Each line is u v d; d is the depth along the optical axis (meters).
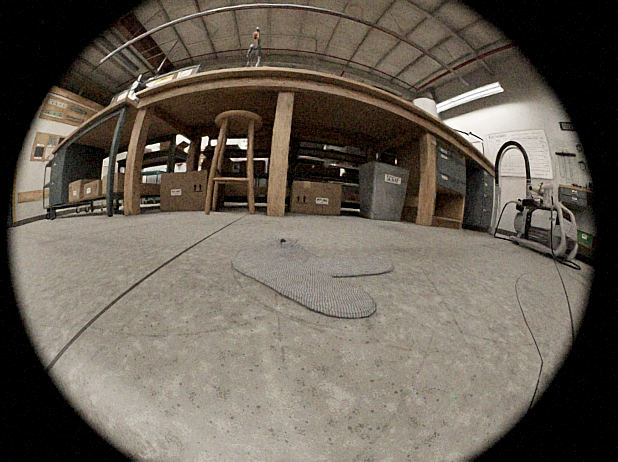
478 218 1.144
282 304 0.130
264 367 0.067
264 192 1.653
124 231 0.305
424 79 1.925
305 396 0.050
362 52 1.741
